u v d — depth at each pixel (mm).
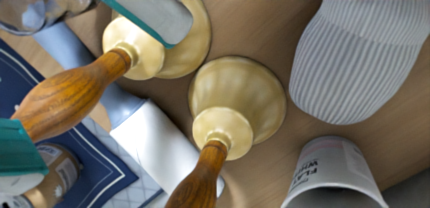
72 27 303
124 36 227
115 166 448
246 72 269
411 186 296
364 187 218
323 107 226
